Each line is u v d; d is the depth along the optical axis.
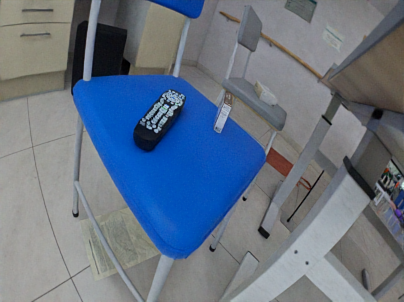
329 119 0.843
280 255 0.340
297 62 2.099
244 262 0.712
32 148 0.614
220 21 2.620
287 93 2.273
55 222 0.493
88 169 0.735
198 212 0.252
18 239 0.358
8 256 0.298
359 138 1.754
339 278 0.262
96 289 0.432
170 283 0.571
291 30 2.043
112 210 0.667
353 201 0.231
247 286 0.405
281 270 0.337
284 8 2.017
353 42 1.569
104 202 0.671
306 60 2.019
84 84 0.346
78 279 0.419
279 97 2.352
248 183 0.385
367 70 0.147
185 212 0.242
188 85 0.619
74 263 0.446
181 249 0.215
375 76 0.138
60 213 0.527
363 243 1.382
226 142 0.442
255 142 0.523
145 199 0.230
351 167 0.227
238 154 0.424
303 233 0.298
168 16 1.402
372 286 0.912
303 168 0.978
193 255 0.696
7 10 0.414
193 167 0.318
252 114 2.489
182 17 1.528
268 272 0.357
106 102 0.336
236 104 2.466
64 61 0.890
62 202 0.560
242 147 0.460
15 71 0.614
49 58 0.787
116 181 0.258
